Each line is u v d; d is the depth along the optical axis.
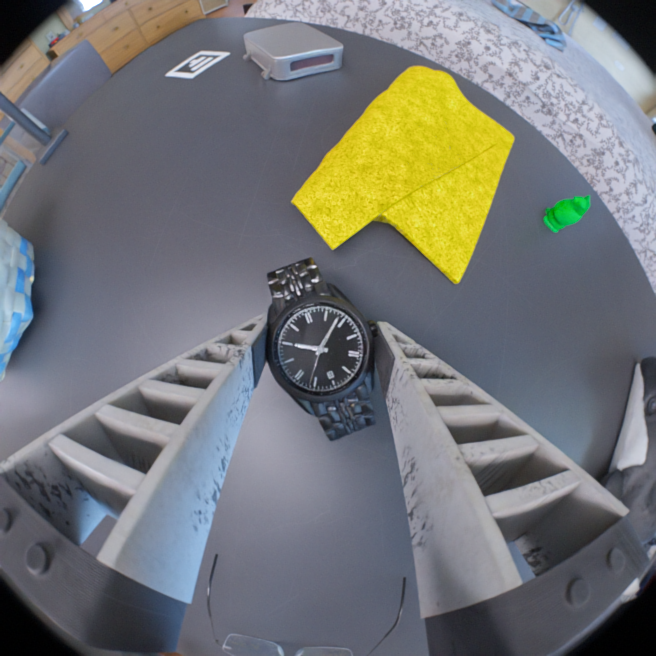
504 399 0.139
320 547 0.128
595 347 0.143
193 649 0.103
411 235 0.133
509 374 0.140
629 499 0.083
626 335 0.145
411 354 0.086
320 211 0.125
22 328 0.119
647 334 0.146
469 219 0.144
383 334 0.097
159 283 0.142
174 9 0.859
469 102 0.164
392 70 0.166
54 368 0.135
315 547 0.128
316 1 0.242
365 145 0.127
